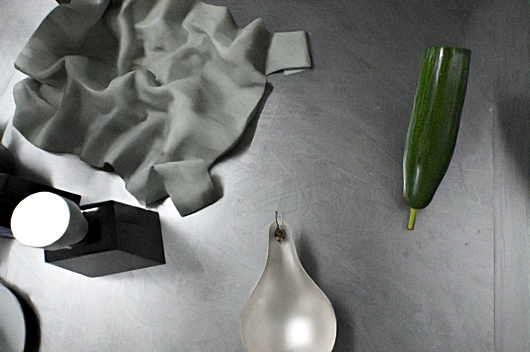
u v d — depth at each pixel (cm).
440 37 53.9
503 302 43.3
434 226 47.3
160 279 45.8
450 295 45.2
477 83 52.1
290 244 42.2
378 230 47.2
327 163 49.4
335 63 52.9
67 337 44.3
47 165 49.5
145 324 44.6
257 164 49.4
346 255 46.4
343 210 47.8
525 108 43.8
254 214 47.7
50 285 45.7
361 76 52.4
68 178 49.0
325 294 41.2
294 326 43.9
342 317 44.7
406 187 45.9
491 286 45.5
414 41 53.7
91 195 48.4
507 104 47.7
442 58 42.4
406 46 53.6
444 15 54.8
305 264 46.2
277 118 50.9
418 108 44.1
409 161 44.9
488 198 48.1
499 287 44.4
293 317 44.1
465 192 48.3
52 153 49.9
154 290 45.5
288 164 49.3
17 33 54.4
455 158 49.4
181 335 44.3
